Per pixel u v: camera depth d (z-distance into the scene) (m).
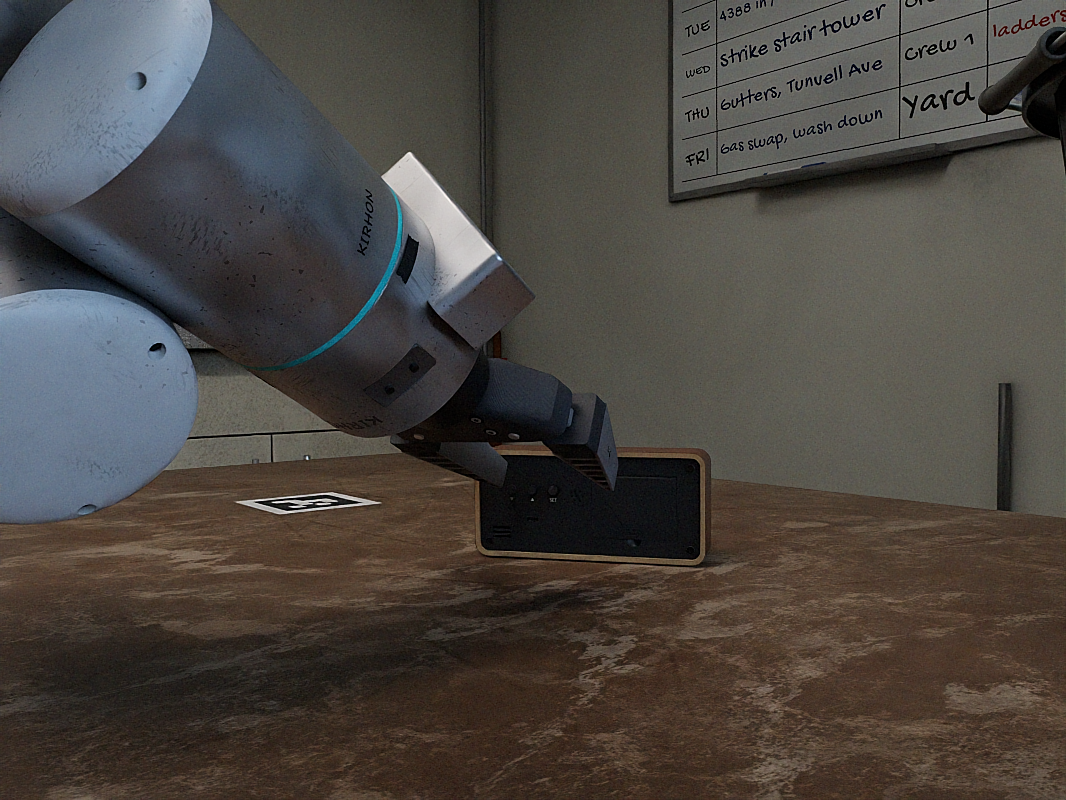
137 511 0.850
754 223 1.992
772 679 0.389
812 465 1.902
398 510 0.844
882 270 1.772
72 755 0.319
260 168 0.323
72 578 0.584
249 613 0.499
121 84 0.292
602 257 2.347
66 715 0.355
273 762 0.312
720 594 0.532
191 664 0.414
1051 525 0.744
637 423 2.273
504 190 2.640
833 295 1.853
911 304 1.730
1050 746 0.320
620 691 0.376
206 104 0.303
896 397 1.758
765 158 1.950
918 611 0.493
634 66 2.244
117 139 0.289
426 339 0.406
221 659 0.421
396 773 0.303
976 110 1.615
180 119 0.297
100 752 0.321
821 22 1.840
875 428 1.793
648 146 2.217
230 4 2.207
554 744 0.325
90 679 0.396
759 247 1.985
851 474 1.835
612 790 0.290
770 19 1.930
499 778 0.298
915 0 1.692
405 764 0.309
